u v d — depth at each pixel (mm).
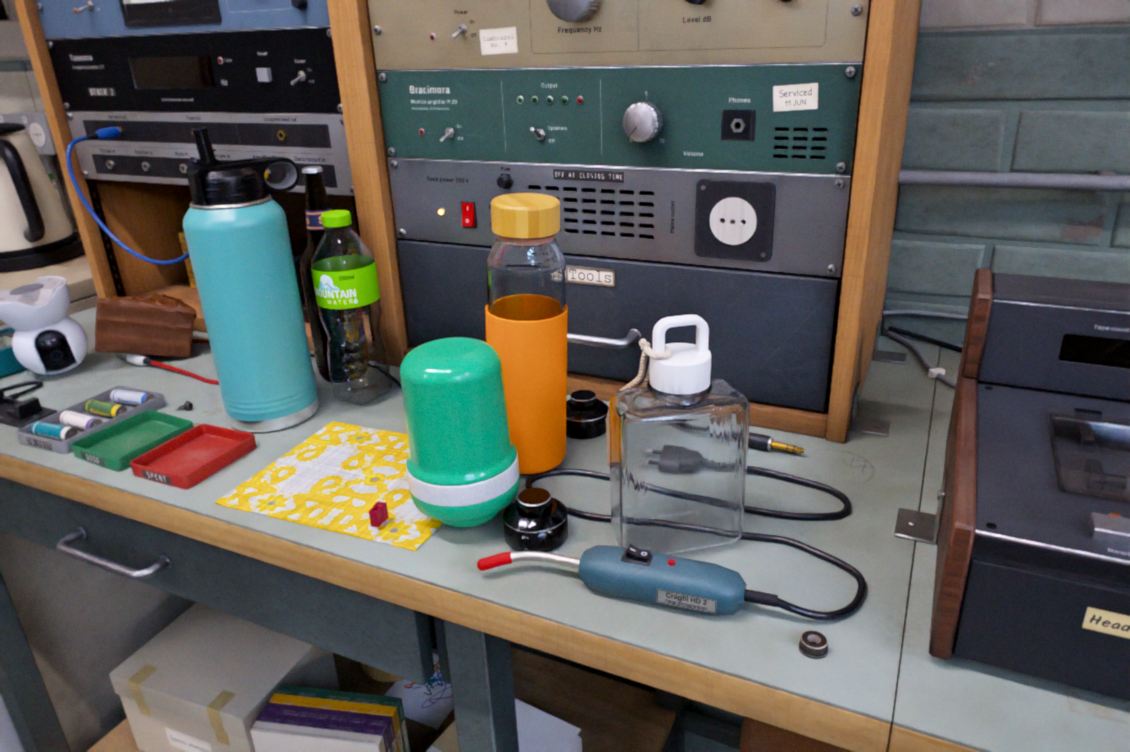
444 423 567
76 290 1242
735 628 516
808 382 741
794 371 742
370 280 806
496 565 567
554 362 658
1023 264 899
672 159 721
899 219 938
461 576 575
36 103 1518
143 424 822
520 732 1123
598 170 756
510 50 749
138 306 953
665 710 1301
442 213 850
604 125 737
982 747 426
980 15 830
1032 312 581
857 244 665
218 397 883
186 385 917
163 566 768
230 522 653
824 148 665
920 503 649
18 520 883
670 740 1292
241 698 1146
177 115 967
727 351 764
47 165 1535
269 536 636
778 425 763
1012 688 462
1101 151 830
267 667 1201
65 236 1361
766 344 744
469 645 641
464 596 561
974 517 445
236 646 1246
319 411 841
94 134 988
